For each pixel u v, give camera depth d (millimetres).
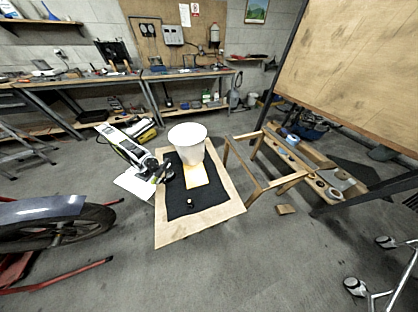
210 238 1011
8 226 552
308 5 769
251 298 780
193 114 2628
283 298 781
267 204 1222
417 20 465
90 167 1545
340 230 1062
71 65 1620
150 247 964
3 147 1804
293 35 883
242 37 2051
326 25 713
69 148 1801
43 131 1751
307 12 783
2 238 613
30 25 1305
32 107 1452
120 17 1468
